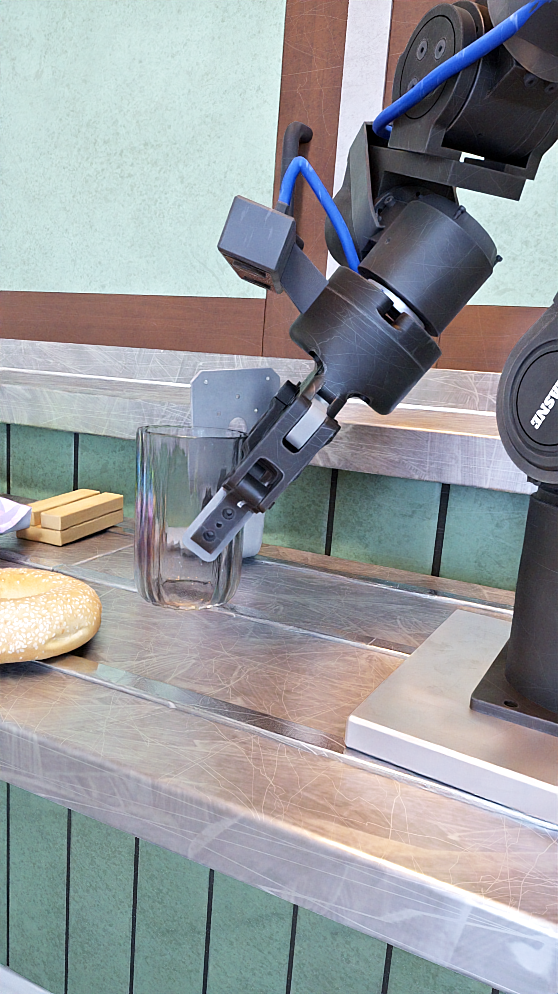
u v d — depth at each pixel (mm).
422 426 518
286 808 220
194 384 421
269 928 688
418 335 339
